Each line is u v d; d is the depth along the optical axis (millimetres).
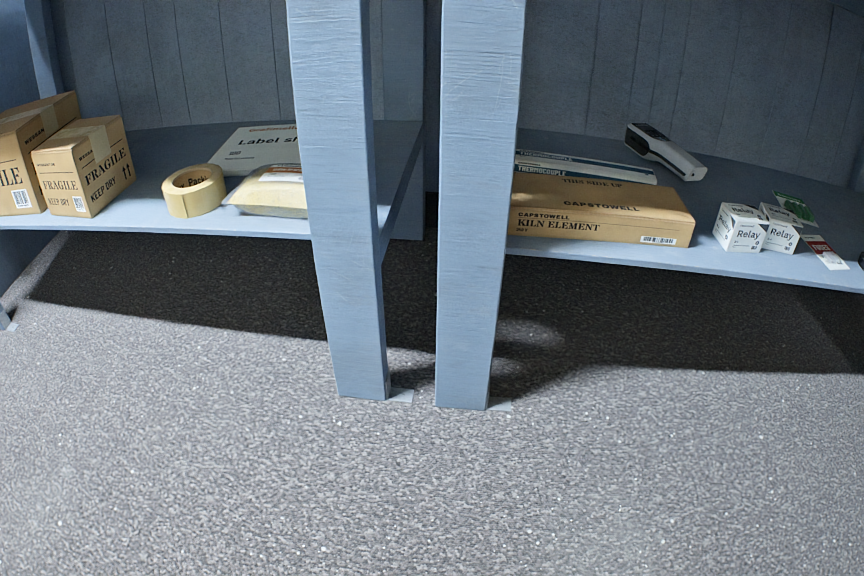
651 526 693
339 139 591
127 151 851
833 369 923
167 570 614
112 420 825
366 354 825
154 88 1144
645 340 1018
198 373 934
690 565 629
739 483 734
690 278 1185
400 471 789
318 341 1012
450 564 664
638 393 908
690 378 932
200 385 911
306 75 540
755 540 642
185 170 810
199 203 766
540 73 1047
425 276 1176
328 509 730
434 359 980
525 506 738
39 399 839
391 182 853
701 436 821
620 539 681
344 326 790
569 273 1191
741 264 692
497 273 691
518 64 508
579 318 1071
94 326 1024
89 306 1078
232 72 1111
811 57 864
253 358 971
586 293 1135
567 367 963
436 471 790
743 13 851
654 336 1026
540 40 997
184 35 1046
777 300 1120
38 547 585
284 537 686
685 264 687
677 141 1093
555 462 800
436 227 1333
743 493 717
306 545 679
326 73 537
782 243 712
